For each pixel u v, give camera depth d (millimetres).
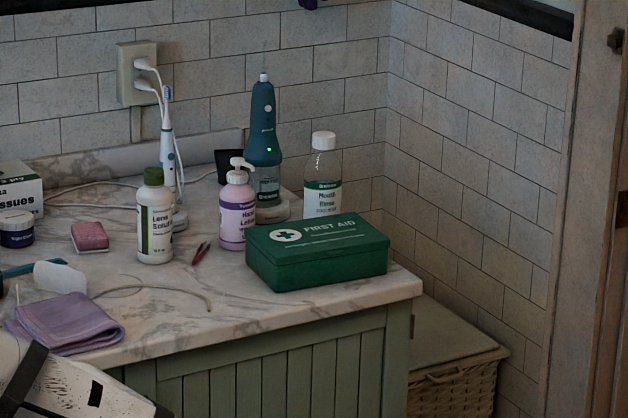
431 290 2881
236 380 2158
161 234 2251
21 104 2505
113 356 1994
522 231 2576
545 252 2526
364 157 2931
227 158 2600
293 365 2204
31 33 2470
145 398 1217
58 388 1108
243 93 2730
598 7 2286
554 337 2534
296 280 2184
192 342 2055
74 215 2456
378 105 2904
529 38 2466
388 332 2275
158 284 2200
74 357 1968
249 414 2193
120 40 2561
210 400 2146
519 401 2673
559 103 2423
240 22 2674
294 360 2202
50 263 2147
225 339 2083
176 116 2673
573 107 2375
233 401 2168
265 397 2198
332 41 2794
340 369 2256
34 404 1085
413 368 2553
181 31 2617
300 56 2768
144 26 2576
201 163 2712
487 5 2550
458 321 2729
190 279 2220
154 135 2662
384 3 2826
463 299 2783
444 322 2723
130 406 1150
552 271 2496
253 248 2236
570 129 2390
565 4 2384
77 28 2511
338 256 2202
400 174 2913
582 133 2373
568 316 2488
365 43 2835
